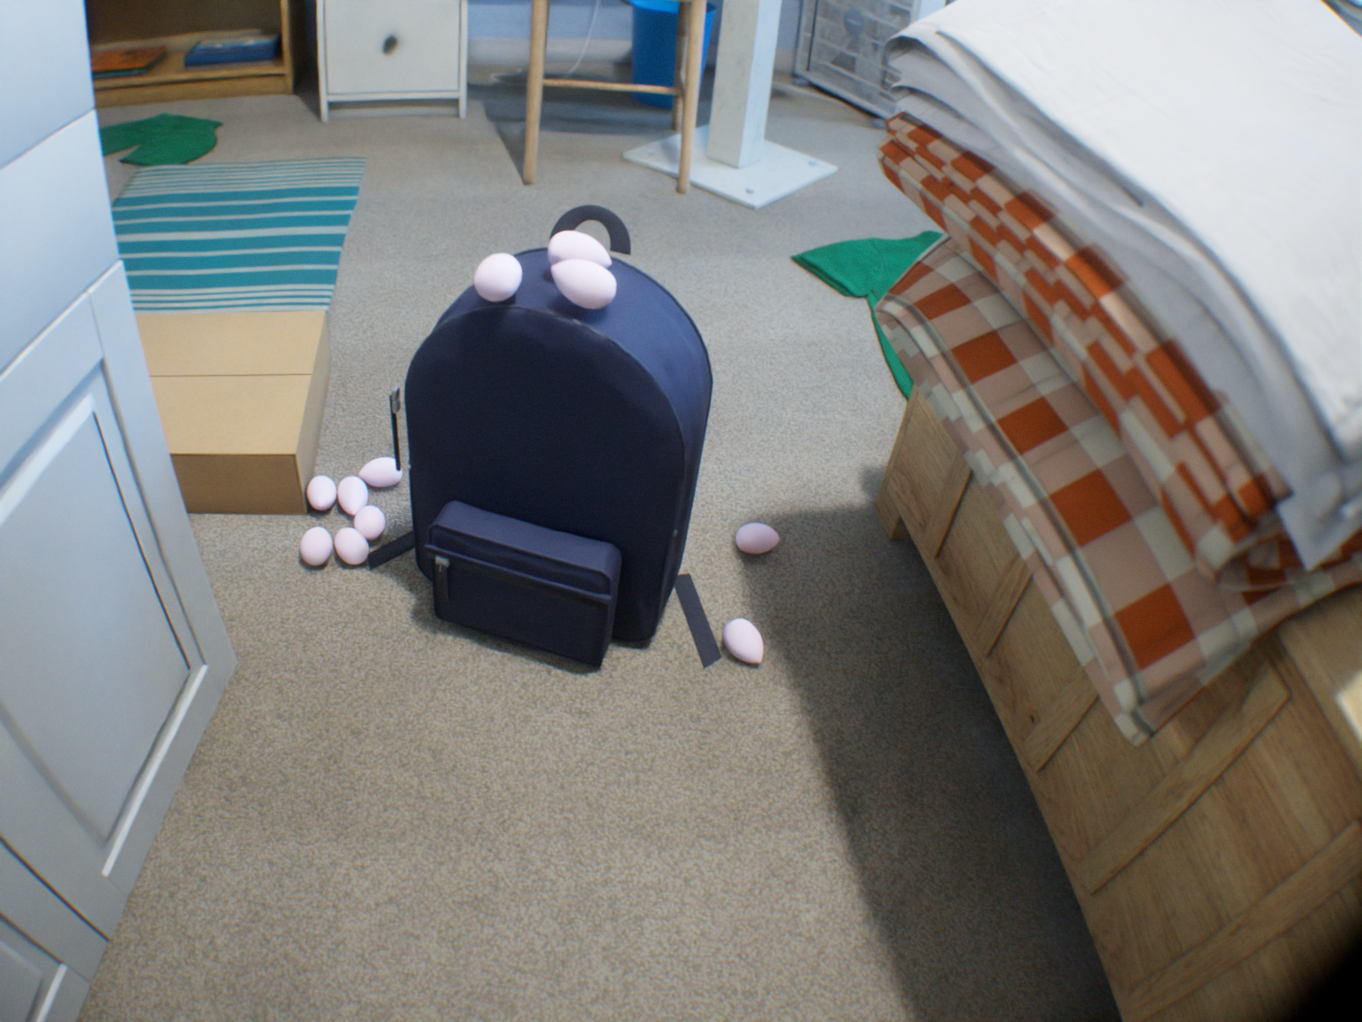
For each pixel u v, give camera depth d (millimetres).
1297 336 339
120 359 655
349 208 1890
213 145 2193
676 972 654
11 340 514
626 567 921
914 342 791
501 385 847
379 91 2340
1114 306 465
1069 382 631
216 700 863
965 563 945
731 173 2152
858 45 2761
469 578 935
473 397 865
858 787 829
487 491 926
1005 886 707
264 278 1624
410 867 735
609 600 879
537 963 658
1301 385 332
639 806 813
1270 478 359
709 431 1333
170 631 762
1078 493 554
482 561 912
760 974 650
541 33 1904
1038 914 672
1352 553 418
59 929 526
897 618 1032
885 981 632
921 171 723
